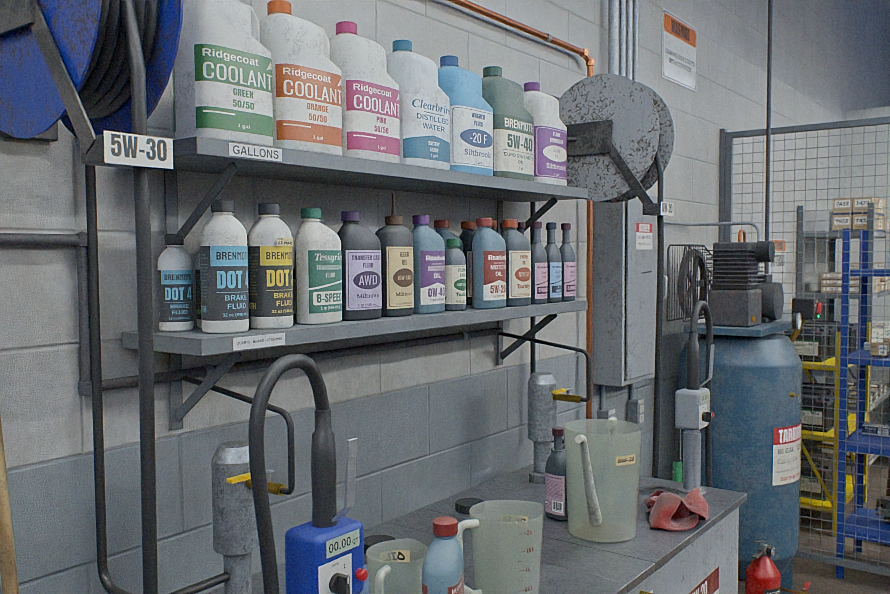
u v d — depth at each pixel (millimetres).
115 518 1539
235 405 1756
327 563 1121
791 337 3523
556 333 2866
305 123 1573
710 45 4012
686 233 3826
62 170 1440
